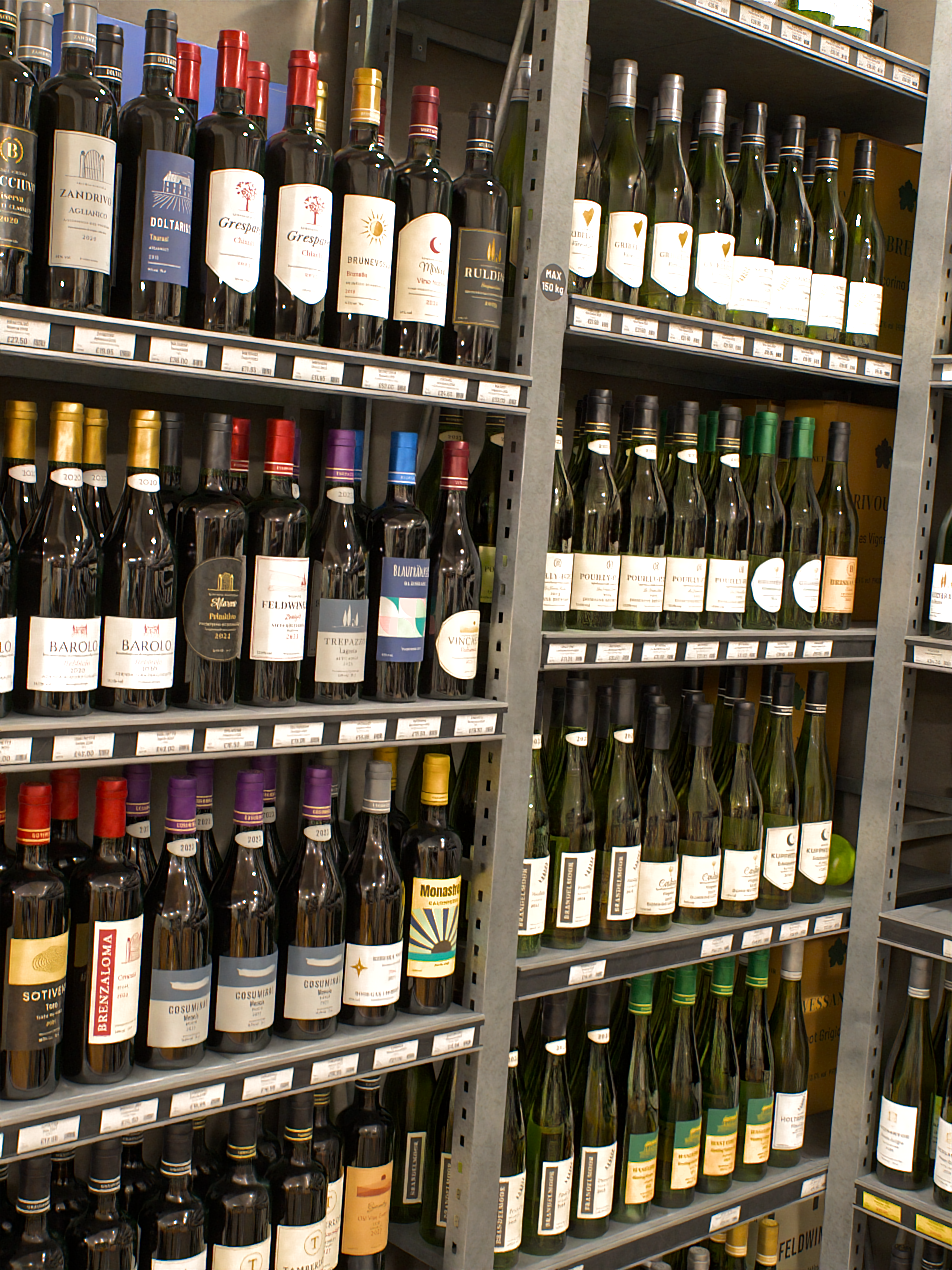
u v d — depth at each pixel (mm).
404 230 1837
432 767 1963
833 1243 2503
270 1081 1784
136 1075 1711
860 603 2646
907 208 2613
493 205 1894
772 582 2305
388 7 2194
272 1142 1965
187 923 1720
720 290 2161
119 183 1619
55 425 1599
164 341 1598
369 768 1915
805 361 2270
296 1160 1889
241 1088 1762
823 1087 2724
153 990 1721
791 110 2601
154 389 2021
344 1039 1867
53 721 1575
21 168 1512
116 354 1567
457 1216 2026
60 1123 1616
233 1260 1816
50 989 1623
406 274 1839
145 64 1625
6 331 1490
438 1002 1971
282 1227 1874
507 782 1978
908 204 2614
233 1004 1784
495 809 1975
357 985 1905
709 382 2708
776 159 2396
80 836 2057
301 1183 1874
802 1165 2506
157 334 1588
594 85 2461
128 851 1798
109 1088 1671
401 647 1874
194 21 2040
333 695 1822
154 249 1614
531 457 1946
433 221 1839
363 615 1837
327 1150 1988
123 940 1670
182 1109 1713
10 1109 1600
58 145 1546
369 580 1849
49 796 1625
